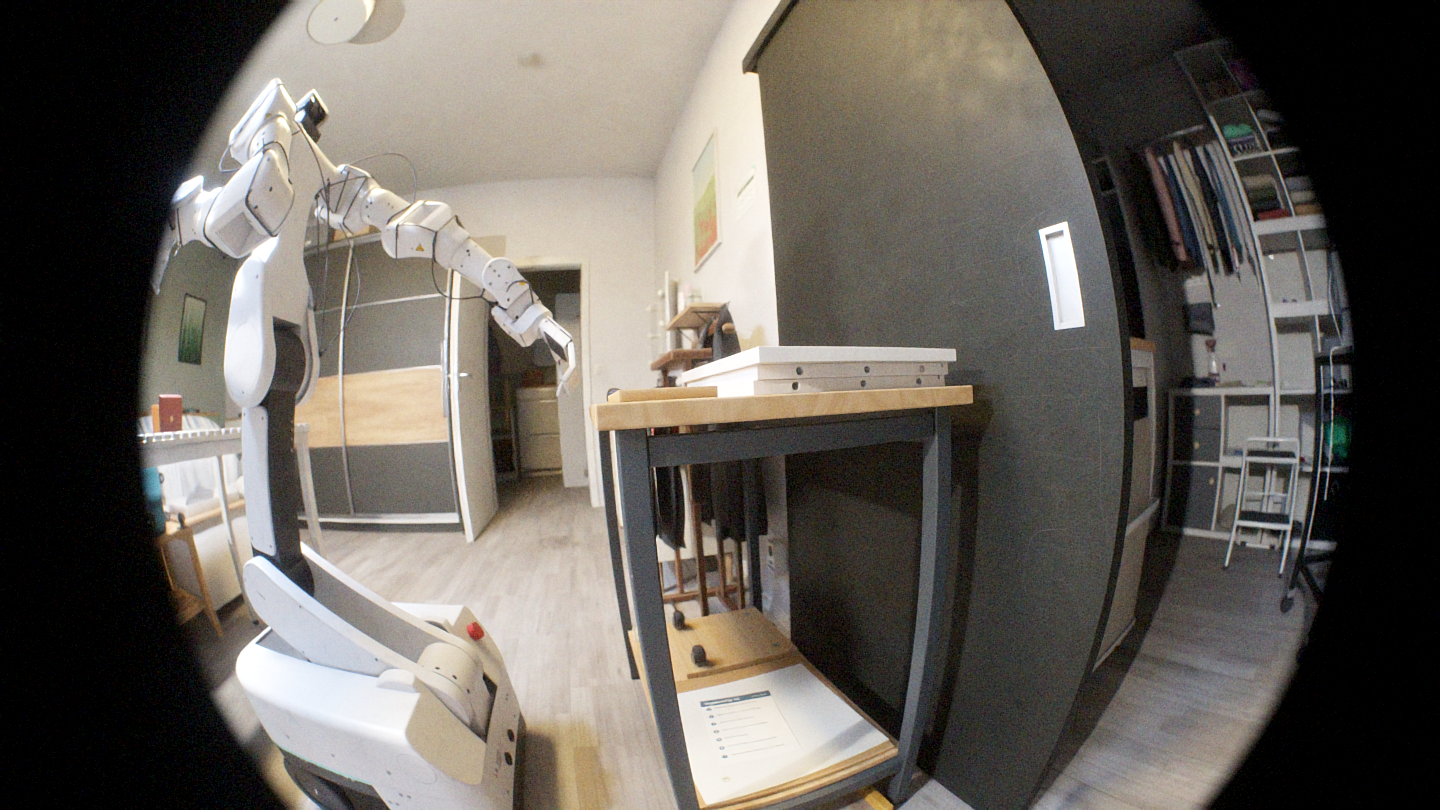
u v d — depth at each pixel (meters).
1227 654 0.458
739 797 0.499
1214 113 0.747
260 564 0.348
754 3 1.355
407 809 0.284
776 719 0.712
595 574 1.998
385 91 1.448
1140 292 1.502
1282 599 0.380
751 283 1.611
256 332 0.349
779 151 1.153
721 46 1.784
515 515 3.130
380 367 2.357
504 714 0.649
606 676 1.130
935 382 0.568
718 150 1.889
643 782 0.687
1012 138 0.461
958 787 0.544
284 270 0.423
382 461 2.362
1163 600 0.940
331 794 0.213
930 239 0.665
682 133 2.597
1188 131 1.003
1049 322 0.471
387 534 2.298
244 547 0.862
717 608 1.639
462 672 0.564
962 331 0.625
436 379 2.532
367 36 0.906
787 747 0.623
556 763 0.706
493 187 3.127
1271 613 0.411
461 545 2.288
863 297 0.864
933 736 0.644
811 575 1.137
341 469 2.185
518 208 3.225
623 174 3.491
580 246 3.435
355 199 0.628
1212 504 1.189
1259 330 1.002
